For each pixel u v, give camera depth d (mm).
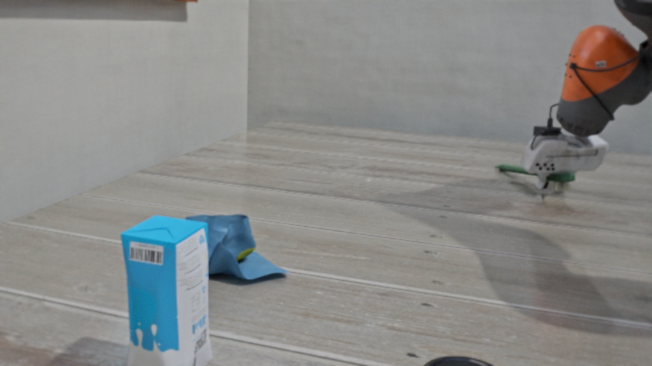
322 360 600
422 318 696
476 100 1957
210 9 1808
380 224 1020
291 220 1021
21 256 819
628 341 659
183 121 1722
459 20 1914
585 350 637
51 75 1175
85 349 599
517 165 1514
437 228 1012
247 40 2108
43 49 1146
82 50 1258
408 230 996
